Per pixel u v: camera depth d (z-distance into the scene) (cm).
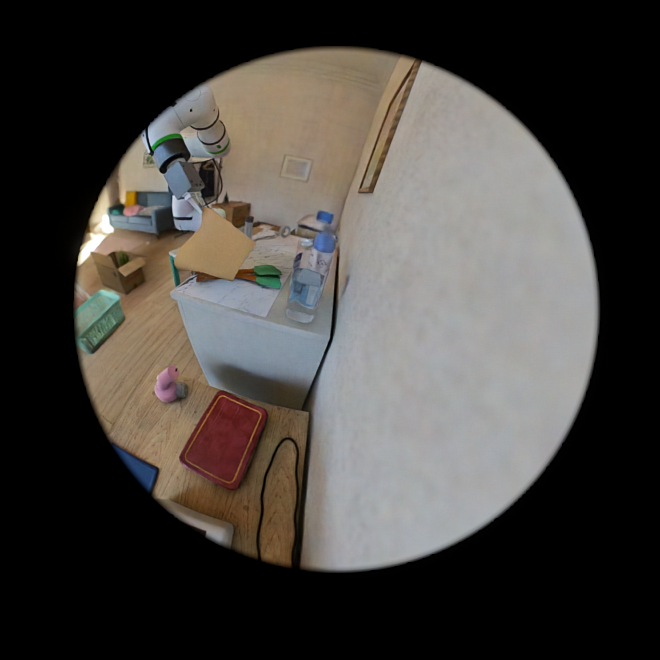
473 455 5.3
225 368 58.4
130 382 73.7
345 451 19.1
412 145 21.4
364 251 39.0
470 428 6.2
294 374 57.0
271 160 226.6
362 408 18.9
